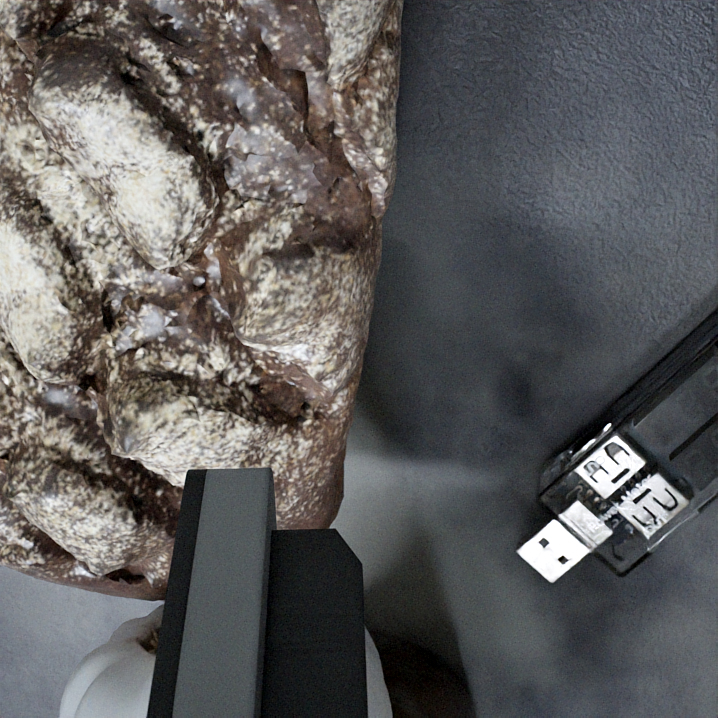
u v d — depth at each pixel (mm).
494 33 282
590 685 337
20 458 221
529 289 302
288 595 102
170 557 232
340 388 217
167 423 207
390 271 304
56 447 221
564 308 302
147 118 188
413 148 293
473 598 332
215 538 102
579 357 306
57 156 200
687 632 328
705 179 287
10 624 354
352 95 196
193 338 209
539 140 289
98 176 194
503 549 326
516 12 280
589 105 285
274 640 97
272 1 188
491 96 287
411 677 323
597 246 296
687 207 290
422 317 307
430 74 287
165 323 209
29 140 200
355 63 193
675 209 291
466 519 324
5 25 189
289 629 98
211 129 195
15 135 200
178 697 85
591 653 334
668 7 275
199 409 209
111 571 240
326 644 97
